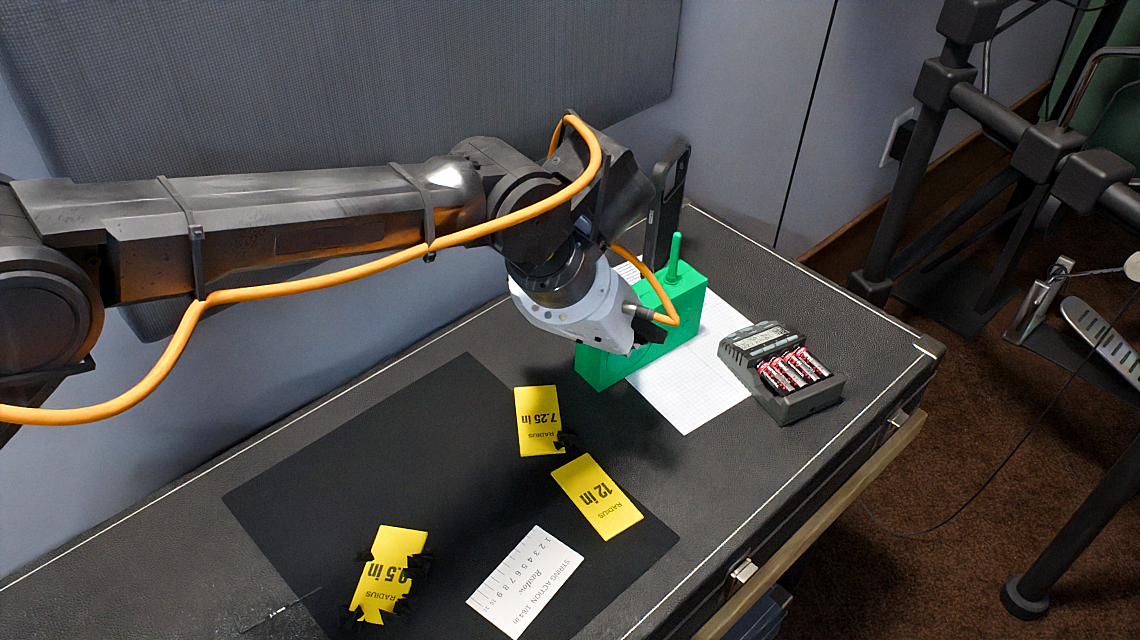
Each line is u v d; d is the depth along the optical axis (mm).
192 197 374
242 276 643
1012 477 1451
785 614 1170
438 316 919
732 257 977
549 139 814
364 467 739
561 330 696
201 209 367
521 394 804
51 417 318
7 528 674
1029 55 1955
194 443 767
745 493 730
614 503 714
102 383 664
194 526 691
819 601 1268
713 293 928
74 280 321
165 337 626
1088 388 1615
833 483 830
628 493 726
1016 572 1314
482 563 672
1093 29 1636
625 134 985
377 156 672
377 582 654
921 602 1271
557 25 737
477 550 680
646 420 789
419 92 668
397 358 841
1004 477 1451
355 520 698
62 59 475
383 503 711
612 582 662
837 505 866
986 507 1403
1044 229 1530
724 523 707
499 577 661
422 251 451
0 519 665
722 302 917
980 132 1964
